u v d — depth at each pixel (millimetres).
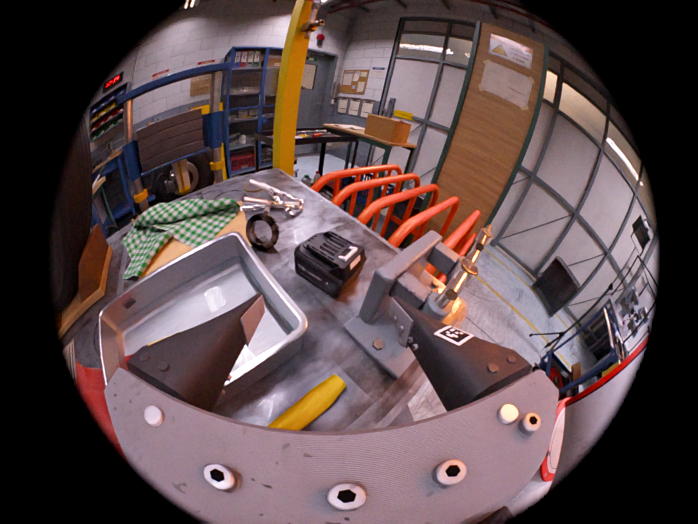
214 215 325
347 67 2211
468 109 718
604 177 558
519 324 1236
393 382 185
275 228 274
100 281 120
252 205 358
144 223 233
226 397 124
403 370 188
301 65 374
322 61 2052
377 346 201
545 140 1031
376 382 183
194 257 187
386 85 2038
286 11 878
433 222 1225
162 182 634
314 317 230
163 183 643
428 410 751
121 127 564
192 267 190
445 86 1562
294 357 189
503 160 726
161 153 326
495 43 322
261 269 187
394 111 2205
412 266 194
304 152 3230
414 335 86
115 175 848
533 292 1593
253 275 222
